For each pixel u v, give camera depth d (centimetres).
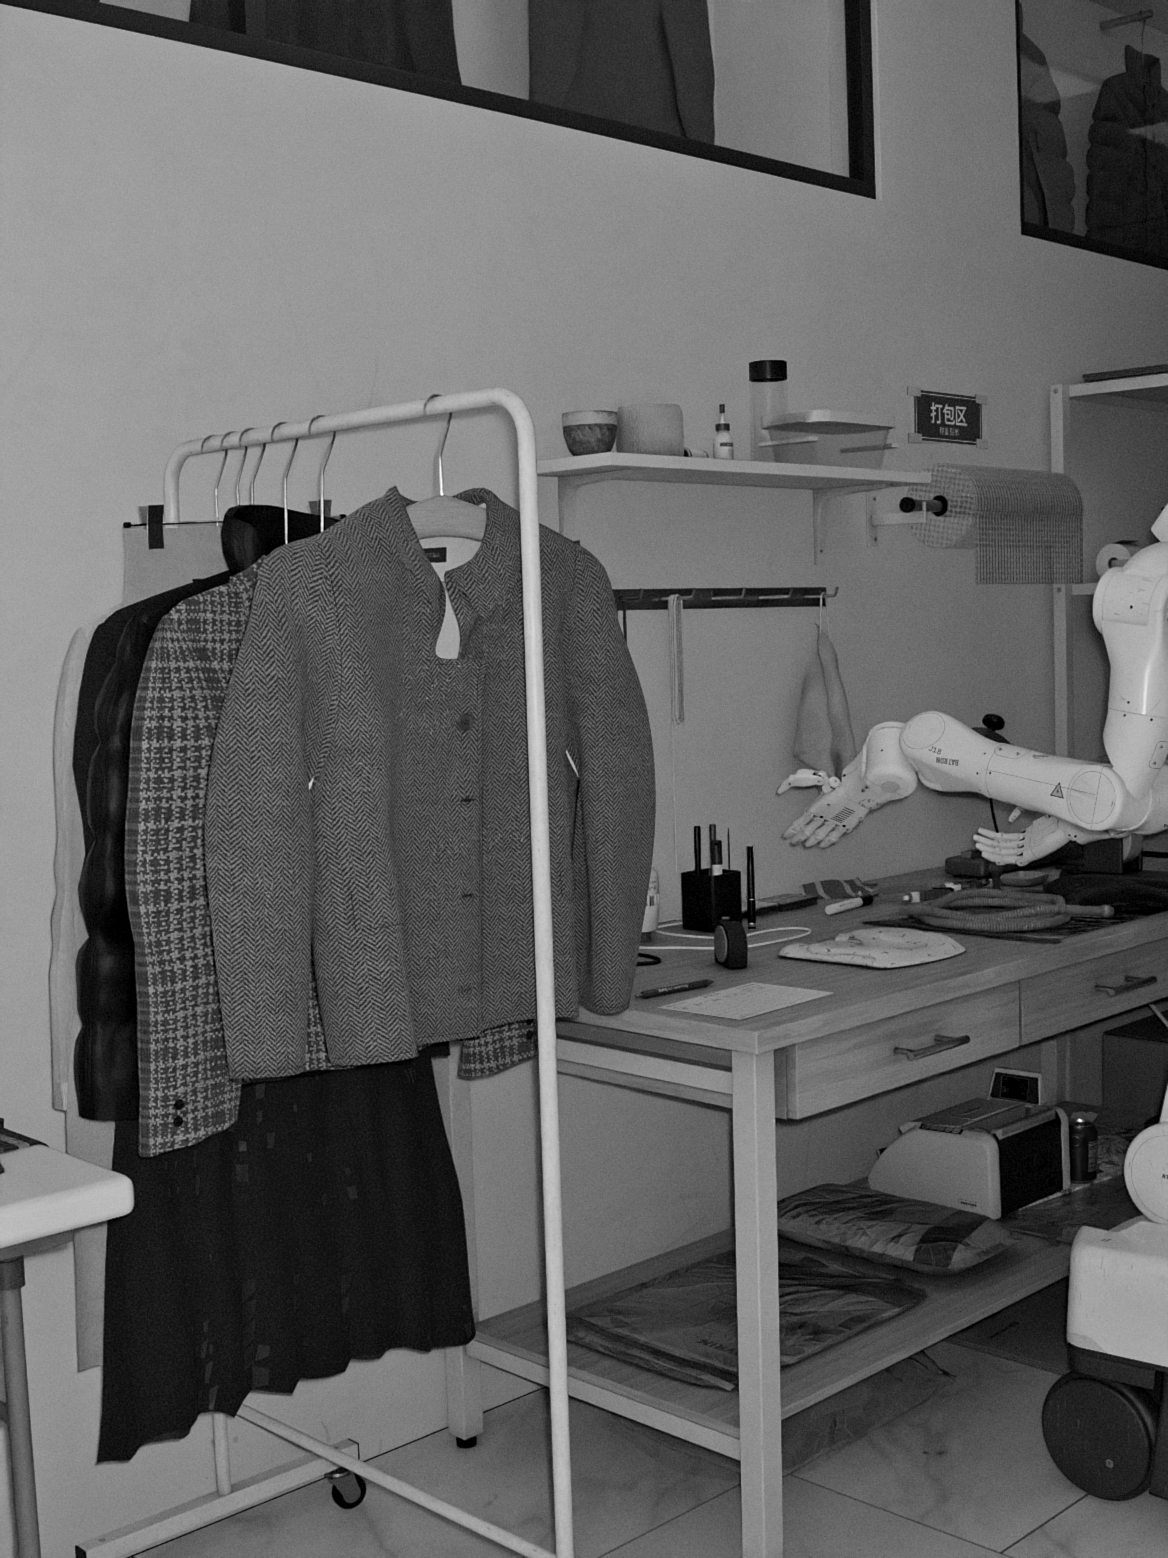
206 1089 205.9
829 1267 300.1
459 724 201.3
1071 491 377.7
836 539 353.1
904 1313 281.2
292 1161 232.9
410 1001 192.1
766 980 262.8
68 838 217.8
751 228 332.7
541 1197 305.0
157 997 200.6
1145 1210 266.7
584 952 221.0
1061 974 284.1
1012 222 391.8
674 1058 247.3
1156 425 437.8
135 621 207.2
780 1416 241.2
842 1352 266.9
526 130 293.8
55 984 219.1
